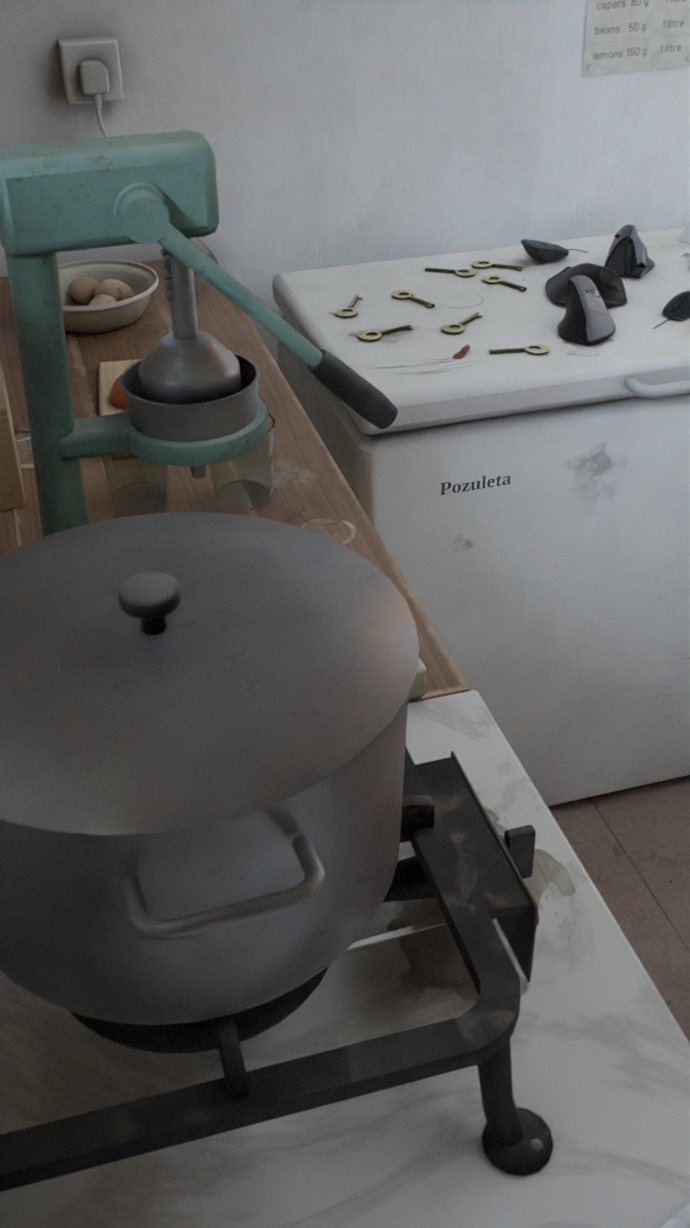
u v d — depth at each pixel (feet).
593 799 7.203
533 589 6.071
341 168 6.626
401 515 5.605
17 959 2.023
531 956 2.484
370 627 2.111
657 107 6.927
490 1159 2.304
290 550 2.319
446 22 6.353
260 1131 2.367
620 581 6.201
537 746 6.708
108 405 4.969
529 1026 2.551
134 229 3.033
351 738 1.880
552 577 6.062
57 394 3.357
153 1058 2.506
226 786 1.792
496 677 6.335
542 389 5.413
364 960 2.700
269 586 2.196
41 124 6.091
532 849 2.654
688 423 5.764
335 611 2.140
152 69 6.091
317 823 1.880
